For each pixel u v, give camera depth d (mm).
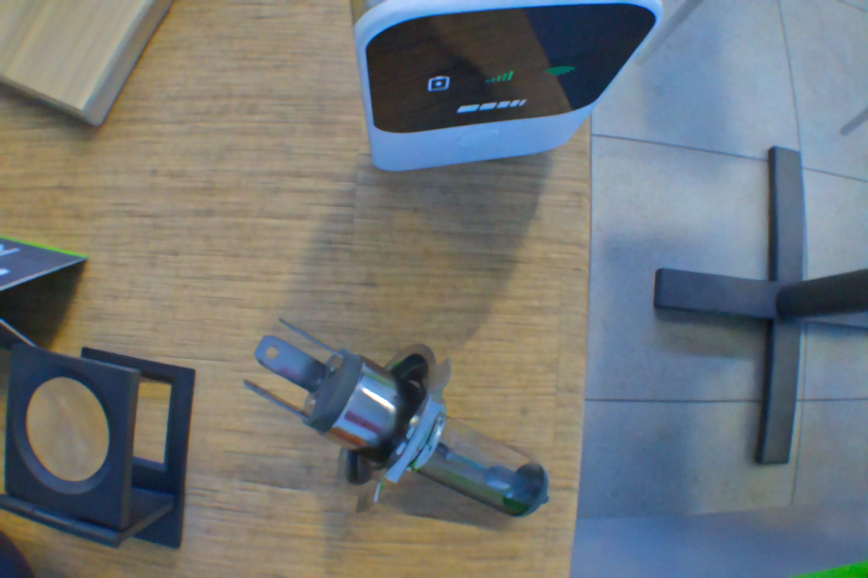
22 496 135
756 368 951
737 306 922
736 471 934
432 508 187
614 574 651
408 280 193
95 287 187
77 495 136
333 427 150
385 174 195
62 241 188
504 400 191
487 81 133
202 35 196
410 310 192
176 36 196
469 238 194
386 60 115
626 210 962
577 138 199
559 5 101
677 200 968
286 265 191
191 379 184
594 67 132
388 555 185
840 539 697
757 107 992
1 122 190
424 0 98
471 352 192
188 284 189
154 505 167
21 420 138
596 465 925
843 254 978
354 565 184
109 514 136
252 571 182
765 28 1010
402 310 192
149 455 184
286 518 184
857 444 949
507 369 192
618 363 940
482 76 130
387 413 153
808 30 1017
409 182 195
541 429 190
